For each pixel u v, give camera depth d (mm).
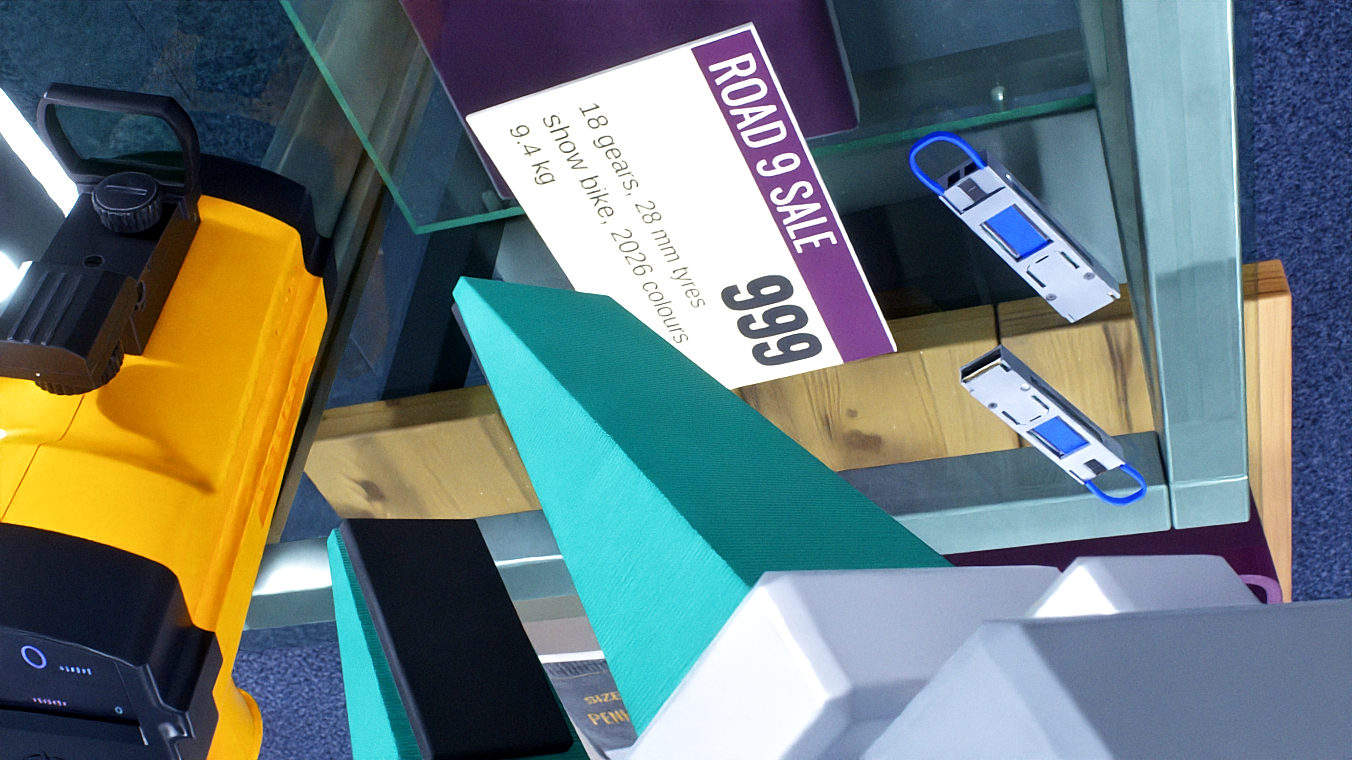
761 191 444
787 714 89
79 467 363
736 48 406
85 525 353
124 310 375
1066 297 458
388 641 148
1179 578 86
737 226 456
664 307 486
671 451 117
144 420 389
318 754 2925
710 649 96
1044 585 107
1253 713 75
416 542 160
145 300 398
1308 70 1514
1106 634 73
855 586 95
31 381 394
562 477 120
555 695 156
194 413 397
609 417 119
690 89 418
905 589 98
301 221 455
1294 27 1478
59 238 390
